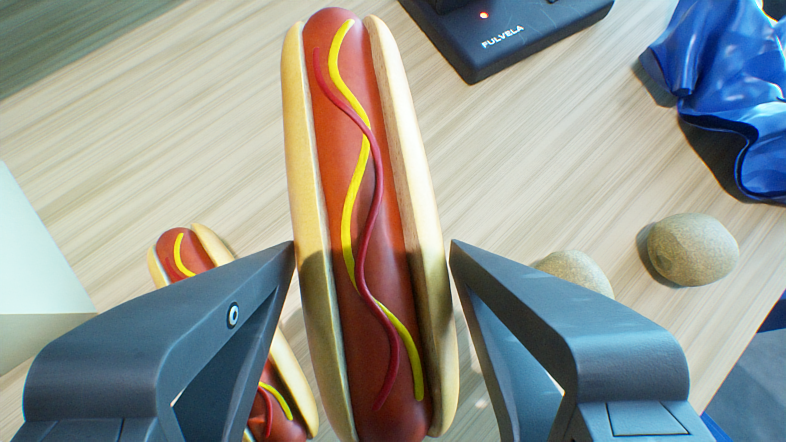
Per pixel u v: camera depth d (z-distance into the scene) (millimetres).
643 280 292
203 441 97
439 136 326
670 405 73
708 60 326
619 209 311
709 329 281
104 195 294
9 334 227
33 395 66
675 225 271
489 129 331
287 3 368
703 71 334
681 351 74
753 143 288
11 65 329
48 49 337
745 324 284
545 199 311
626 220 308
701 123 331
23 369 251
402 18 369
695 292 290
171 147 310
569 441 76
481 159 321
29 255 254
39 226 279
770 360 1031
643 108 347
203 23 355
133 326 77
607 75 357
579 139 332
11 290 227
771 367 1025
